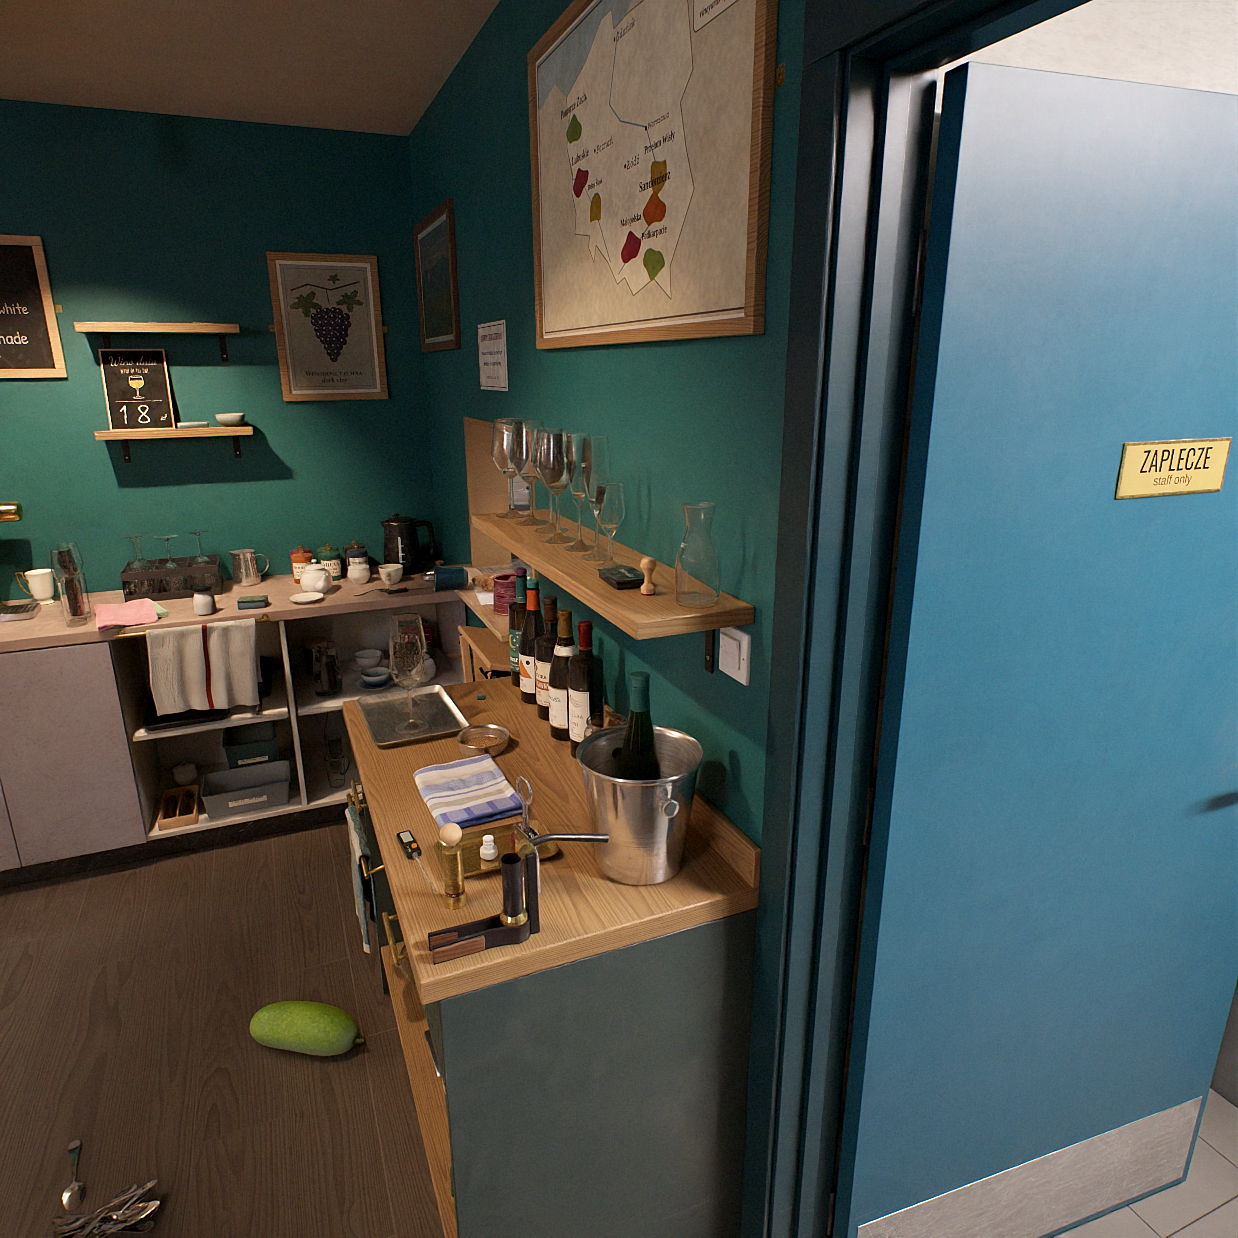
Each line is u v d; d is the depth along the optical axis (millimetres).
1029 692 1224
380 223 3175
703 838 1462
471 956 1174
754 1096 1403
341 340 3222
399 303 3276
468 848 1435
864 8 874
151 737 2853
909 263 1018
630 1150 1369
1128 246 1064
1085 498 1156
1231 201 1097
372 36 2187
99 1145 1887
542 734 1882
